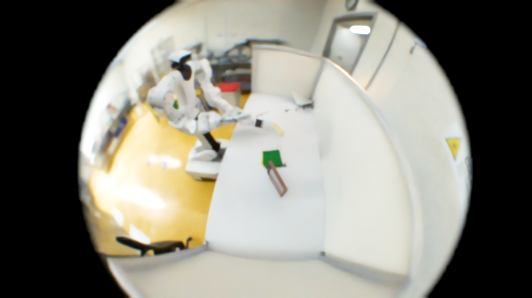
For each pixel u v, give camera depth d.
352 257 0.389
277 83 1.218
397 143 0.251
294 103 1.320
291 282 0.324
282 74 1.098
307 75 1.068
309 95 1.324
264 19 1.149
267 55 0.880
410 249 0.134
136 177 1.270
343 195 0.601
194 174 1.232
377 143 0.377
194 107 0.704
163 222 1.122
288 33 1.533
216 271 0.326
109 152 1.016
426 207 0.161
